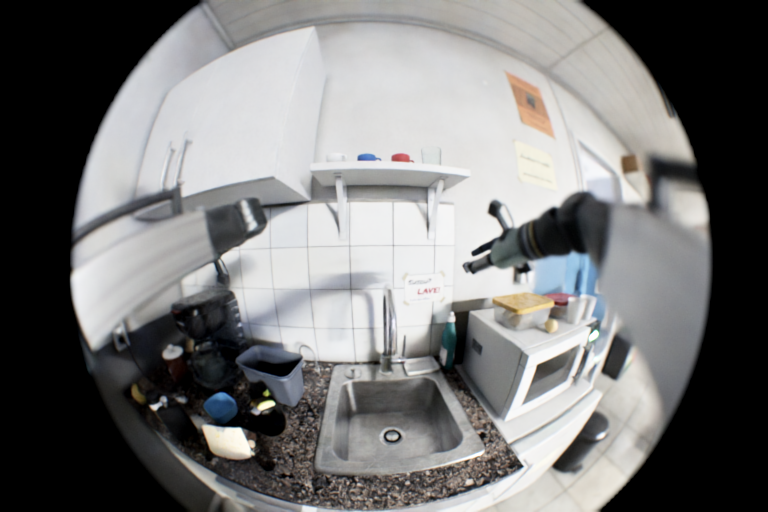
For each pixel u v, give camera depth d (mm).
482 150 697
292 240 648
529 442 290
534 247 214
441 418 495
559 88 706
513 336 458
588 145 766
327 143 629
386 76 612
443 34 591
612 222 71
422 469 266
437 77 634
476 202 718
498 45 603
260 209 271
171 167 287
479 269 320
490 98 672
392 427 547
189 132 283
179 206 134
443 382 586
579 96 708
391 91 626
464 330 773
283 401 435
